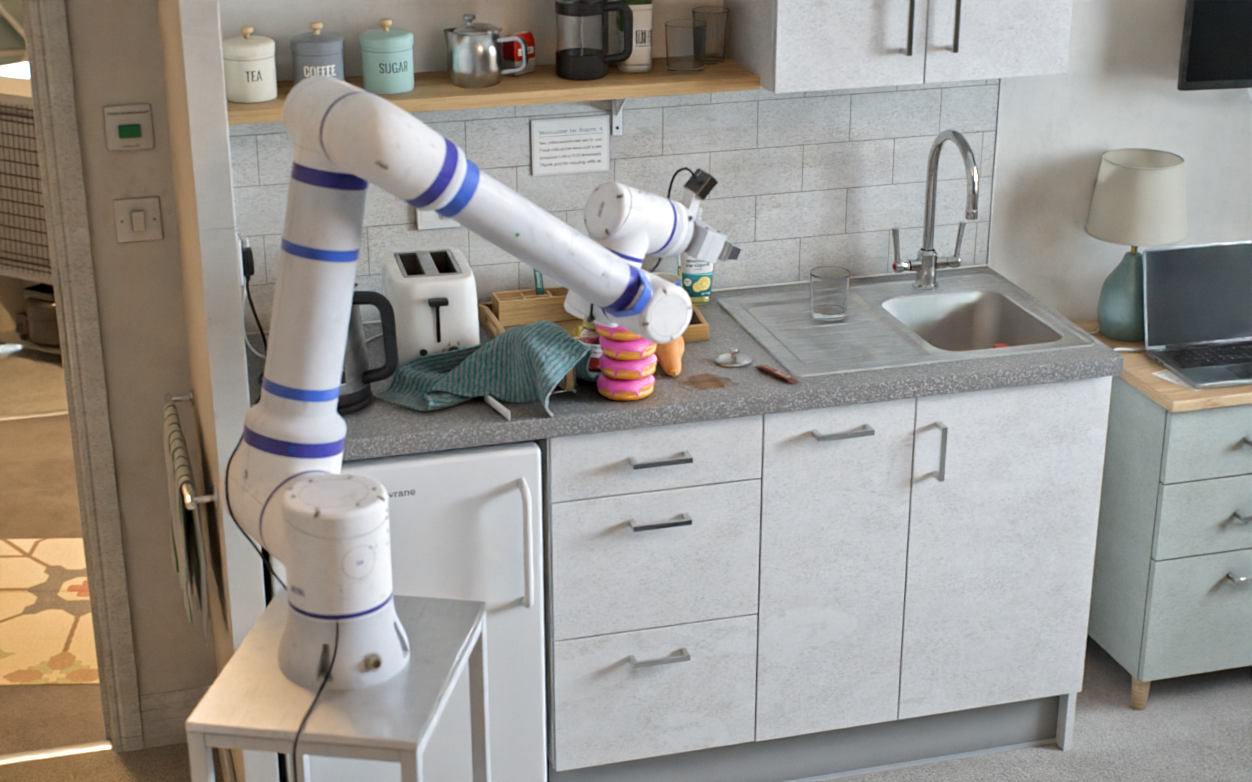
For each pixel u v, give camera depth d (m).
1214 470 4.076
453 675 3.069
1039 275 4.364
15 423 5.838
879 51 3.740
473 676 3.296
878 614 3.873
